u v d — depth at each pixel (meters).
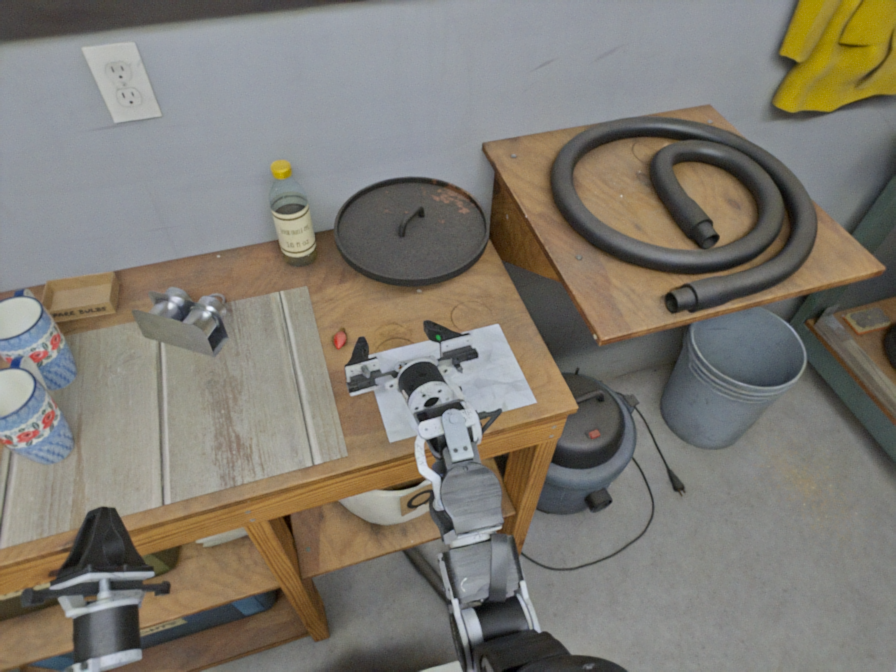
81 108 0.894
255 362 0.995
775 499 1.785
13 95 0.854
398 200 1.080
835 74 1.214
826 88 1.246
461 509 0.627
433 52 0.994
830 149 1.492
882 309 1.994
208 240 1.136
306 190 1.119
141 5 0.819
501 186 1.202
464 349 0.801
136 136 0.950
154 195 1.034
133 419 0.924
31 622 1.136
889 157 1.591
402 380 0.750
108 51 0.845
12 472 0.866
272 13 0.876
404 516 1.211
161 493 0.851
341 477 0.908
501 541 0.628
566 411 0.954
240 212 1.112
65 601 0.556
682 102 1.236
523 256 1.173
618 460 1.558
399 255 0.992
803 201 1.006
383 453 0.898
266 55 0.918
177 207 1.065
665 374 2.059
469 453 0.652
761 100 1.298
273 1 0.865
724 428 1.771
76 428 0.912
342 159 1.093
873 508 1.774
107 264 1.108
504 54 1.036
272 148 1.035
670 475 1.809
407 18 0.940
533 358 1.013
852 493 1.802
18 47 0.812
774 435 1.920
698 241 0.971
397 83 1.016
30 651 1.105
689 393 1.757
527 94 1.109
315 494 0.923
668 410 1.901
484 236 1.030
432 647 1.520
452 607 0.626
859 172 1.600
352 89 1.000
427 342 1.029
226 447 0.897
